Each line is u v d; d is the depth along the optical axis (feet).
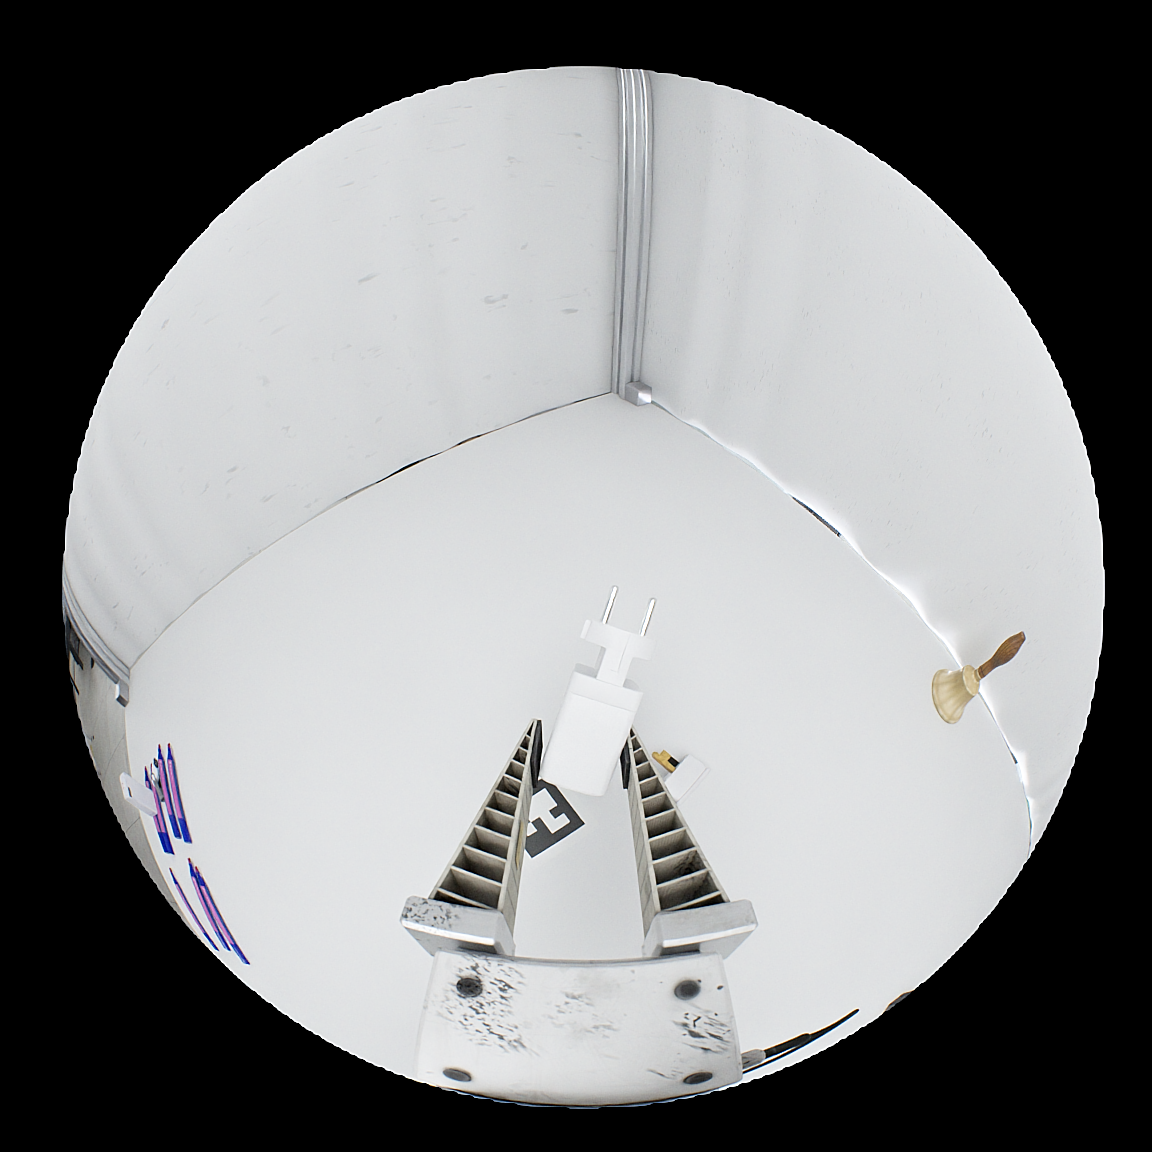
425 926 0.212
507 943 0.236
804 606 1.341
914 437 1.007
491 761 1.027
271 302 0.804
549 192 1.089
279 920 0.560
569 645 1.257
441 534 1.558
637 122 0.685
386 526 1.598
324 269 0.853
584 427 2.047
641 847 0.358
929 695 1.068
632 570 1.441
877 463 1.237
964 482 0.869
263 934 0.475
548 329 1.764
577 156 0.931
